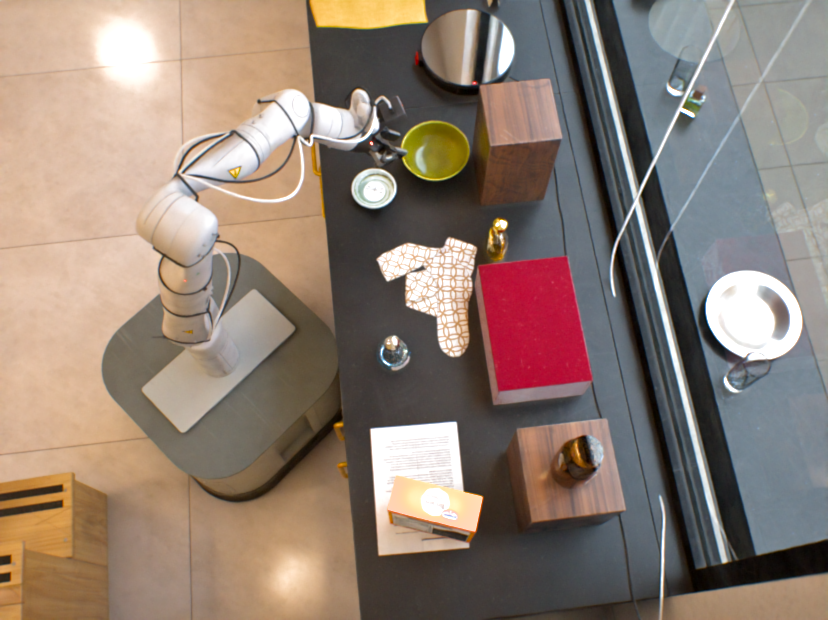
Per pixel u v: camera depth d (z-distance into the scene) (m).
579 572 1.519
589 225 1.779
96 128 2.517
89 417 2.189
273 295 1.994
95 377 2.229
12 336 2.272
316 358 1.936
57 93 2.563
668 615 1.528
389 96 1.900
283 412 1.889
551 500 1.389
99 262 2.354
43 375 2.231
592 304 1.713
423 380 1.652
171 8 2.685
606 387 1.648
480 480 1.580
